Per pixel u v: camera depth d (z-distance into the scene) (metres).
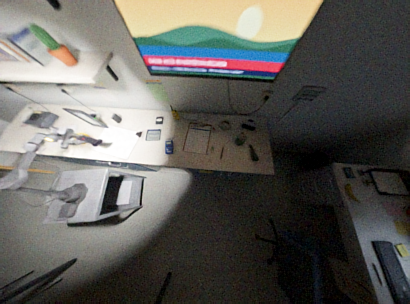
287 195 1.632
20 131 1.024
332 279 1.269
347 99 0.803
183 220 1.519
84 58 0.601
